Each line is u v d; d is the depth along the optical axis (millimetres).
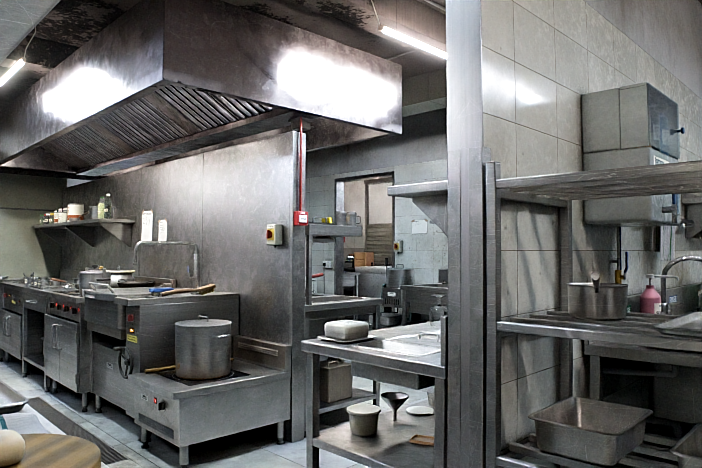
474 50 1616
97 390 3915
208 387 3023
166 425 3004
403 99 4997
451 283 1654
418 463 1851
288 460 3129
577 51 2098
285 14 3964
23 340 5038
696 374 2026
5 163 5668
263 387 3286
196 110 3925
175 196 4574
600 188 1588
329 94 3602
